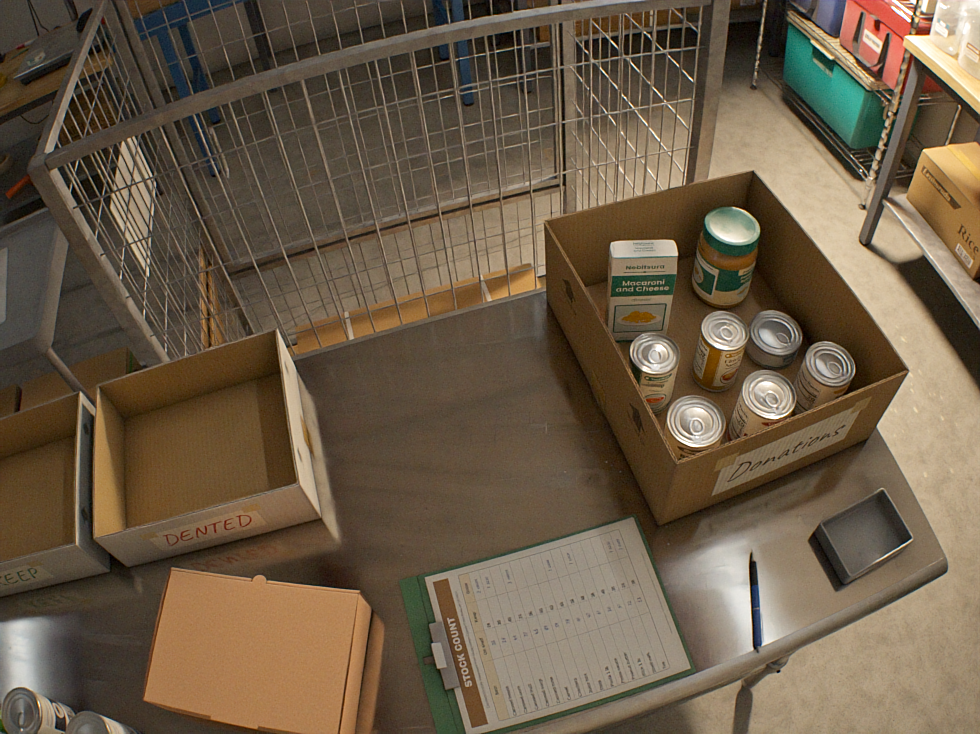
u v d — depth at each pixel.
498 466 1.015
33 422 1.046
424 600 0.911
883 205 2.211
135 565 0.966
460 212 1.994
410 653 0.875
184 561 0.966
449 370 1.114
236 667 0.803
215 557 0.967
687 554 0.916
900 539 0.883
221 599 0.853
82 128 2.661
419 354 1.136
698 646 0.845
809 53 2.465
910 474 1.864
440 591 0.914
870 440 0.979
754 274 1.169
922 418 1.961
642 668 0.833
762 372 0.927
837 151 2.687
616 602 0.885
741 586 0.883
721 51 0.994
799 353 1.072
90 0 2.860
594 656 0.849
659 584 0.895
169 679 0.797
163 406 1.116
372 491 1.009
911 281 2.267
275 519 0.960
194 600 0.854
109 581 0.953
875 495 0.908
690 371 1.071
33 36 2.873
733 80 3.007
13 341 1.301
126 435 1.092
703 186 1.073
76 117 2.608
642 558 0.914
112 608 0.928
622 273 0.984
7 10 2.689
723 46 0.986
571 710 0.814
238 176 2.872
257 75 0.862
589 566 0.916
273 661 0.806
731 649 0.837
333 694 0.780
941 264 1.992
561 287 1.058
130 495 1.028
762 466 0.902
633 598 0.886
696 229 1.149
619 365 0.905
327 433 1.069
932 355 2.085
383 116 3.005
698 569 0.903
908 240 2.379
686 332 1.112
